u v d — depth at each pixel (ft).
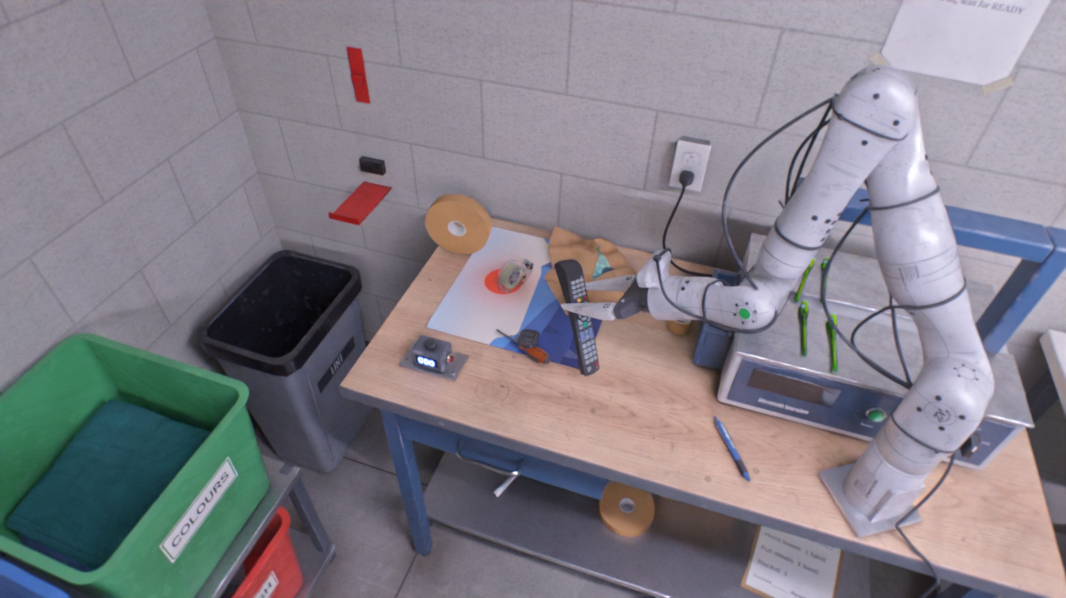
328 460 6.507
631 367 4.161
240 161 5.824
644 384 4.058
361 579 5.859
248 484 4.414
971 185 3.946
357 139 5.396
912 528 3.355
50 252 4.237
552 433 3.773
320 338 5.522
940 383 2.700
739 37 3.835
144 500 4.114
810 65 3.804
